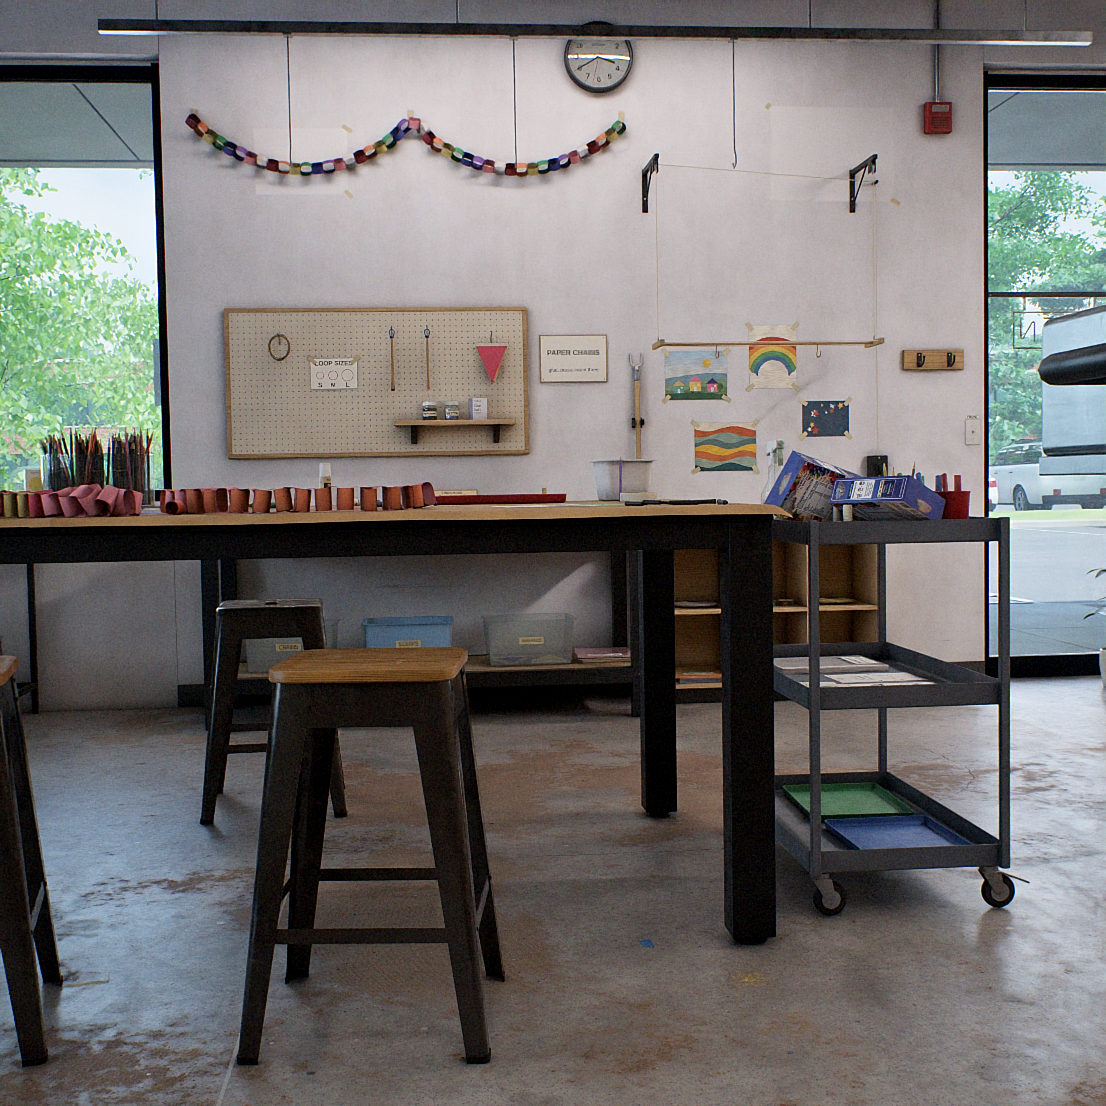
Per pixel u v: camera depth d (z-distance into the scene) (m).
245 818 4.111
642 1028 2.483
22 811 2.713
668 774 4.025
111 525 2.718
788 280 6.380
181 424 6.163
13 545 2.736
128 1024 2.543
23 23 6.024
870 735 5.260
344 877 2.738
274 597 6.235
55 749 5.261
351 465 6.239
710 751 5.004
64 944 2.998
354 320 6.187
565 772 4.685
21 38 6.026
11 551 2.736
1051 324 0.722
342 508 2.892
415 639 5.823
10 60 6.123
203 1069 2.340
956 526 3.066
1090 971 2.729
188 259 6.133
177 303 6.137
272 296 6.173
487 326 6.241
